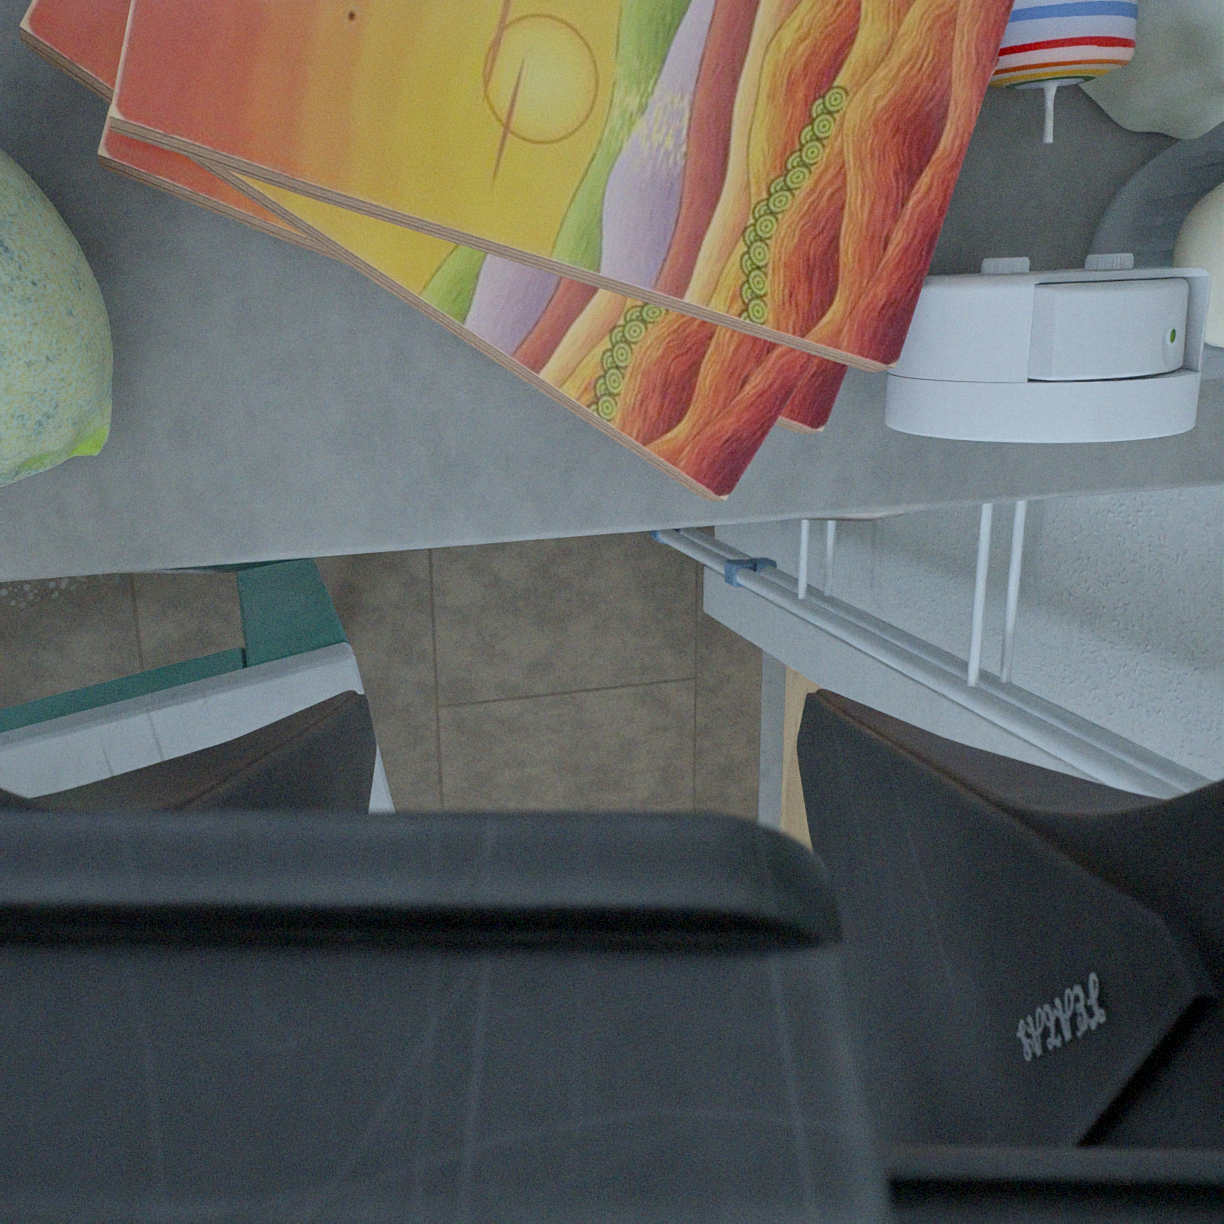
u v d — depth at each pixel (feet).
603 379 0.990
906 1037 0.374
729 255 0.954
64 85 0.955
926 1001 0.352
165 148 0.863
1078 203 1.199
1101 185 1.200
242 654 1.344
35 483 1.029
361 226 0.912
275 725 0.419
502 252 0.930
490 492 1.130
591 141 0.905
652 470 1.163
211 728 1.231
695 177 0.931
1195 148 1.215
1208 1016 0.207
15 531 1.035
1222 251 1.122
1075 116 1.174
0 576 1.043
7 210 0.807
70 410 0.866
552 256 0.919
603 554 4.338
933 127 0.969
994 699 2.502
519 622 4.328
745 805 4.769
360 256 0.917
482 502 1.130
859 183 0.966
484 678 4.352
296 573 1.623
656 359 0.997
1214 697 2.227
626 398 0.999
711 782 4.703
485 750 4.429
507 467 1.127
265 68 0.837
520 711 4.422
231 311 1.031
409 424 1.094
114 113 0.822
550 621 4.356
